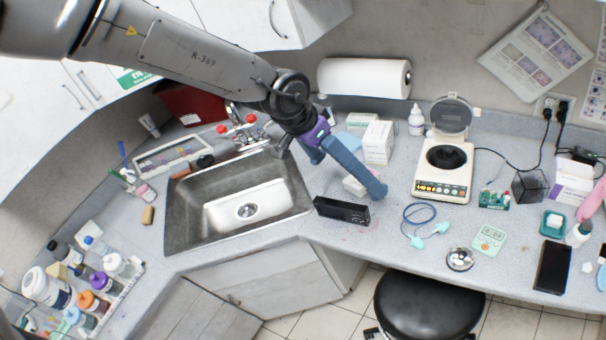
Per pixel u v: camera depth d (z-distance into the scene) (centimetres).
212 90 34.4
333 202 79.2
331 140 54.9
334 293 134.6
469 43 74.0
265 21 64.7
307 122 50.0
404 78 84.6
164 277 83.3
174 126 131.2
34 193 88.9
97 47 20.1
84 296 71.5
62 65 67.5
